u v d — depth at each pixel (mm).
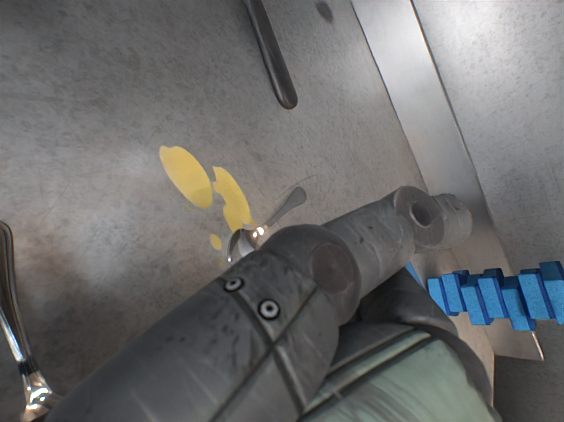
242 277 52
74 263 151
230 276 53
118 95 188
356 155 420
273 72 301
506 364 736
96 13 190
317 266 56
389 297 77
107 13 196
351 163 403
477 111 534
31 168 147
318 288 52
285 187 288
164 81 216
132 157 185
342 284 57
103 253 161
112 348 154
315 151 343
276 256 56
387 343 53
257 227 242
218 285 51
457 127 545
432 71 527
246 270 54
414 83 553
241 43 291
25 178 145
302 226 66
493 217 599
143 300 171
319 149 351
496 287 423
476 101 528
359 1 547
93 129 173
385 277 72
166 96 214
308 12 415
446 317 67
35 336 134
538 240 569
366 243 67
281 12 361
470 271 656
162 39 223
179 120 217
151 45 215
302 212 298
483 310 431
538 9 433
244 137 263
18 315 128
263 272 52
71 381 139
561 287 366
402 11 514
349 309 58
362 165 427
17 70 152
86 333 148
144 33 213
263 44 299
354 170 404
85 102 173
